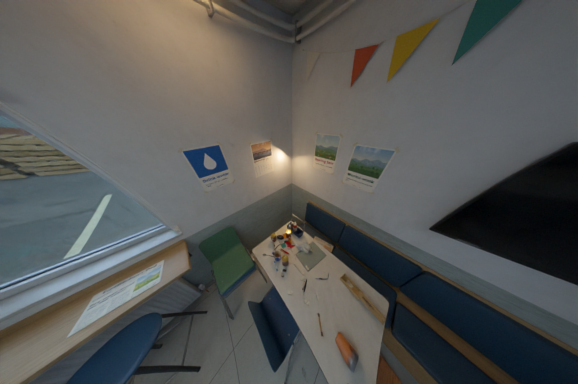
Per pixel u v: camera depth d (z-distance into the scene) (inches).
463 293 41.59
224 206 55.61
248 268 57.40
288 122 59.13
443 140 31.15
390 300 52.31
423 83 30.20
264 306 50.86
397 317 49.18
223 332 59.23
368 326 39.28
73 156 32.60
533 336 37.62
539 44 24.43
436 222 38.03
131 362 38.17
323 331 38.29
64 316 37.99
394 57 31.17
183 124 35.93
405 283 51.67
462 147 30.18
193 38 32.39
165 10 29.68
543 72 24.76
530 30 24.48
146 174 35.77
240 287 70.82
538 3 23.99
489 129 27.99
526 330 37.98
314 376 51.04
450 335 49.07
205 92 36.28
